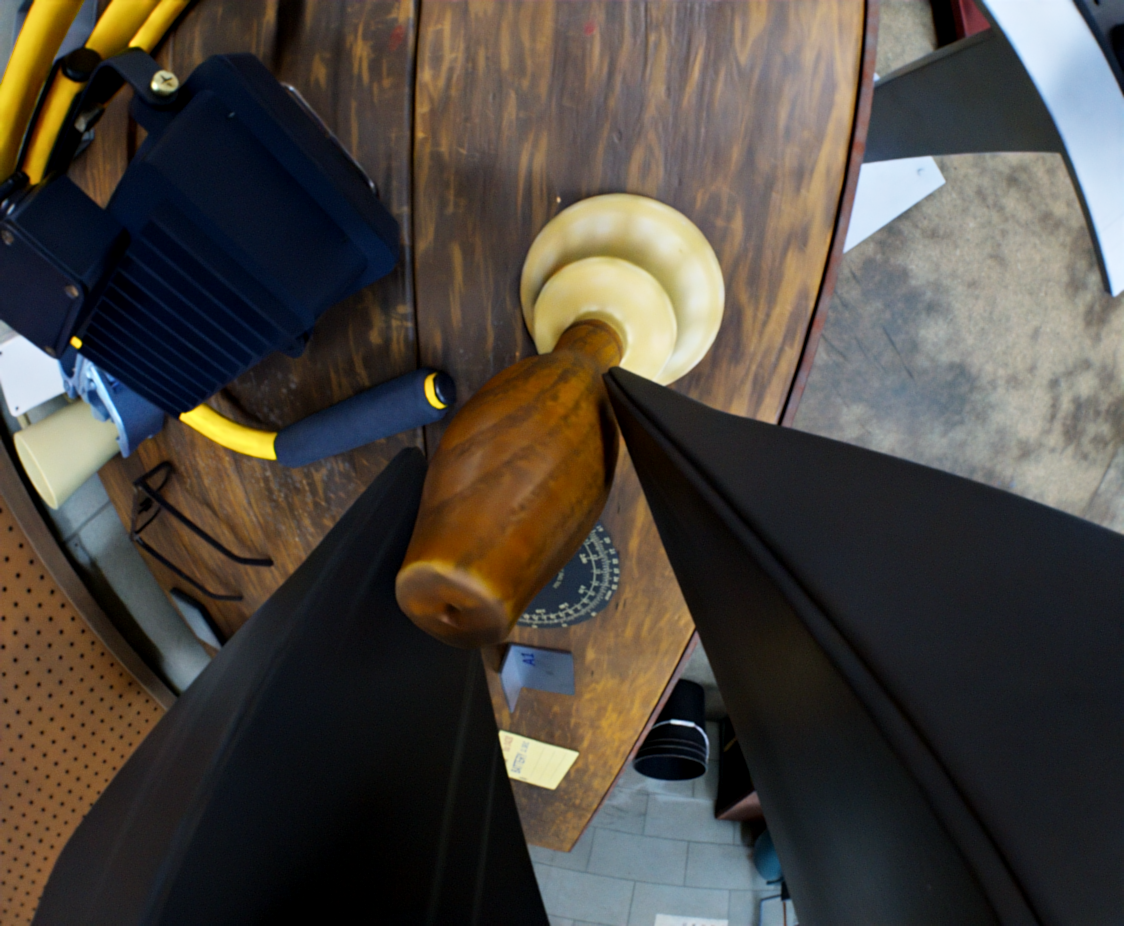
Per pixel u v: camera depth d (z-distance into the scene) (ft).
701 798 5.359
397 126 0.487
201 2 0.349
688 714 5.381
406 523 0.179
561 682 1.103
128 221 0.275
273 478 0.946
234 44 0.410
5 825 0.535
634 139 0.450
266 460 0.918
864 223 2.488
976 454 3.159
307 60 0.432
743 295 0.528
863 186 2.344
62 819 0.853
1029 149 0.558
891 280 2.678
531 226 0.539
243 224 0.331
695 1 0.328
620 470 0.720
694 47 0.366
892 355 2.983
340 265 0.443
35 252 0.193
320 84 0.456
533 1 0.362
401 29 0.401
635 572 0.837
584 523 0.179
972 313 2.564
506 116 0.460
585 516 0.178
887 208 2.369
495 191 0.521
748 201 0.460
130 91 0.446
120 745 1.319
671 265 0.449
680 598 0.851
